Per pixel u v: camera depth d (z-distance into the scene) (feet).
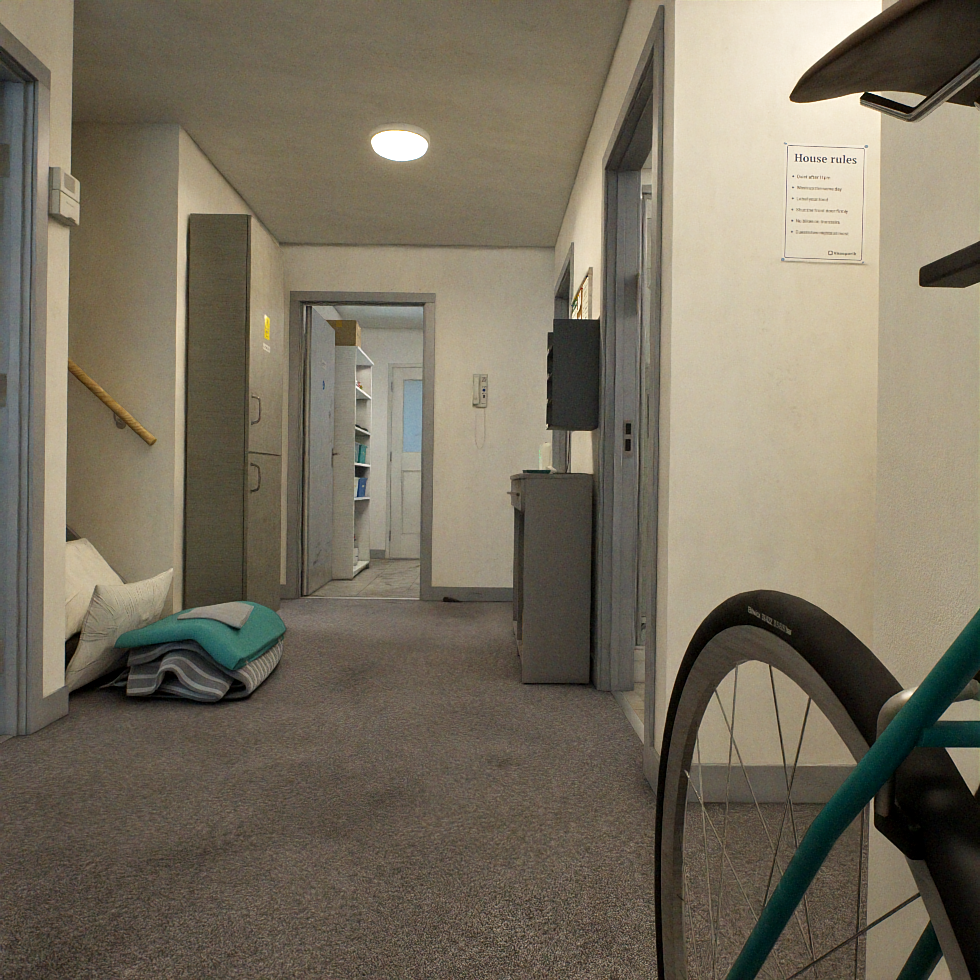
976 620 0.987
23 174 7.579
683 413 6.263
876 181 6.270
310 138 11.712
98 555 10.525
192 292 11.597
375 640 12.516
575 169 12.740
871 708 1.330
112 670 9.603
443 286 16.876
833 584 6.285
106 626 8.996
